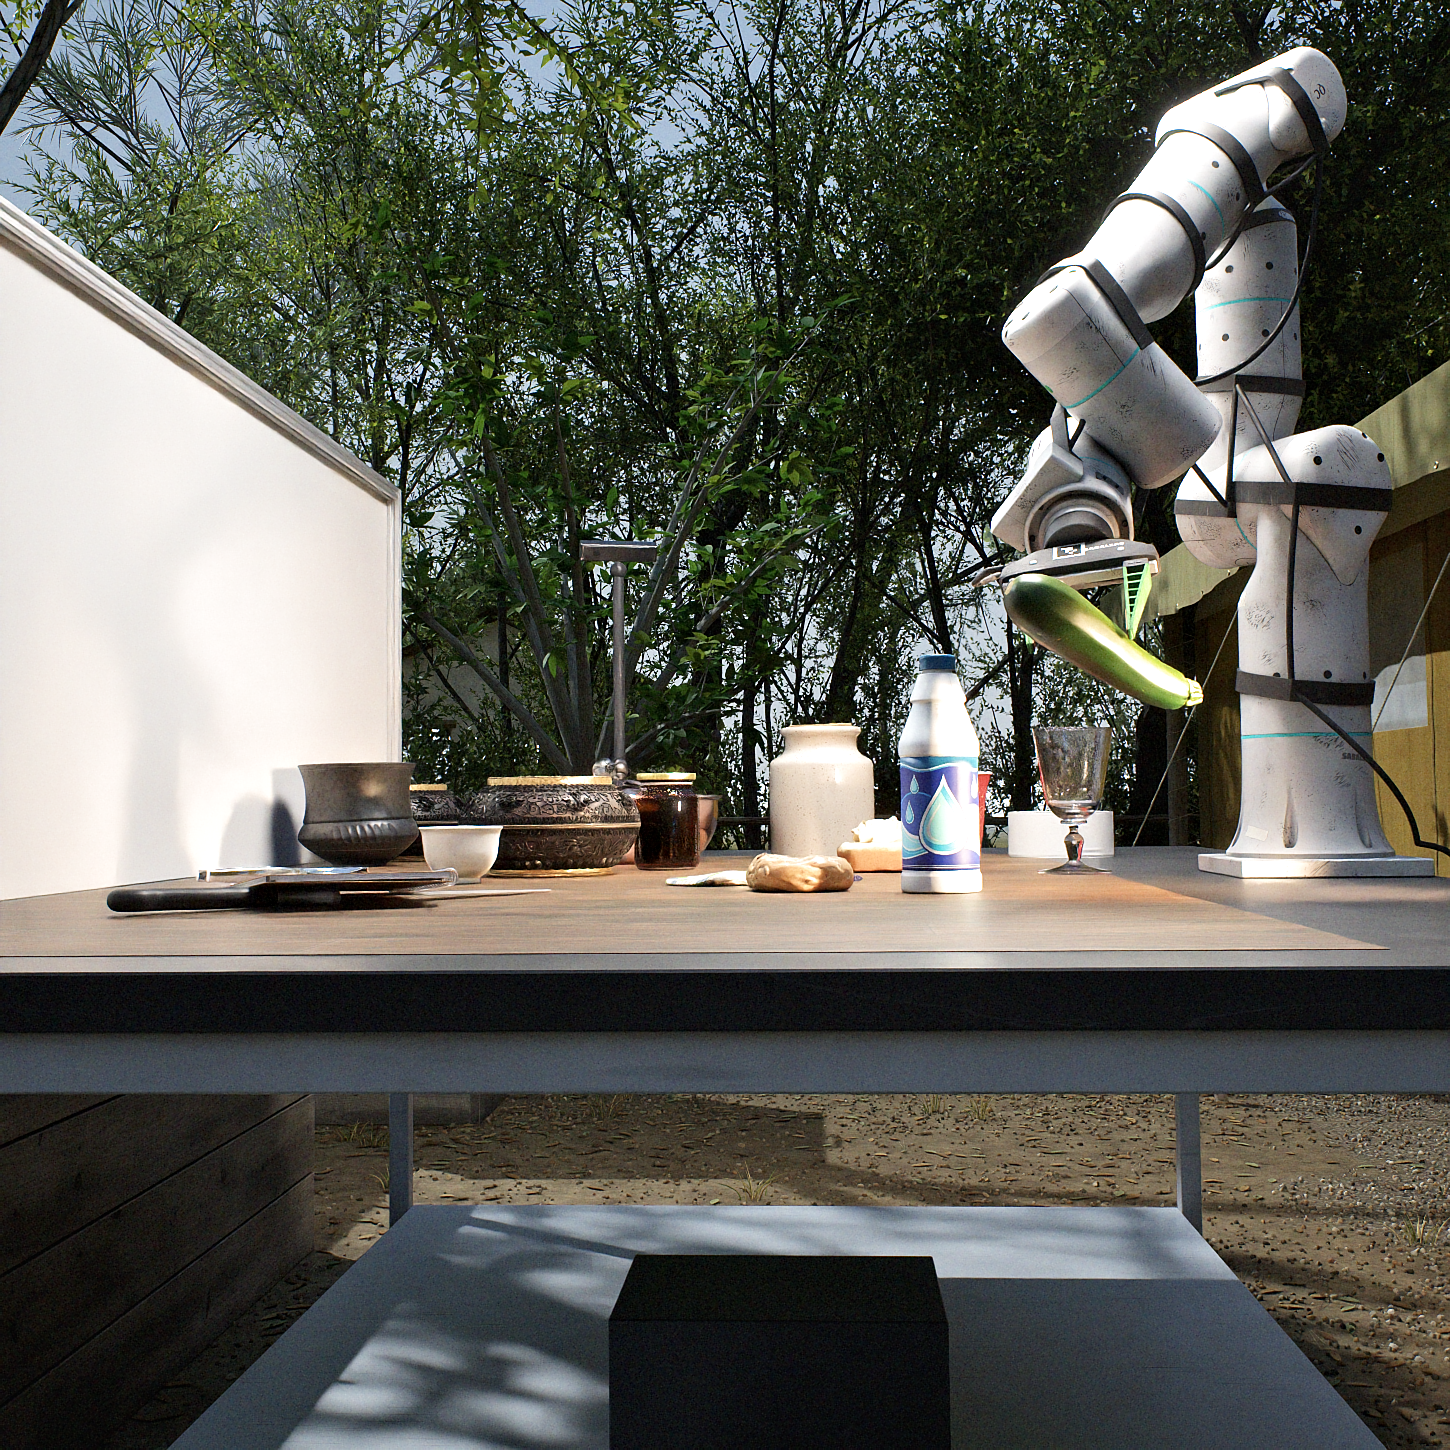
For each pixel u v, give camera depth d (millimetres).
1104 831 2173
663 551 8242
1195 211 1560
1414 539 6442
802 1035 785
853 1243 2405
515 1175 3864
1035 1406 1753
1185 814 9826
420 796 2271
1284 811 1609
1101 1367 1871
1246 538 1684
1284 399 1696
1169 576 8447
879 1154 4057
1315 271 11106
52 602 1533
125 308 1664
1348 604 1614
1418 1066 767
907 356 12739
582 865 1760
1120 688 1341
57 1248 2139
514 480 7746
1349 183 10919
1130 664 1325
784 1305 1632
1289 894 1319
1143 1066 774
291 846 2212
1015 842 2199
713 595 8771
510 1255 2361
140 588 1732
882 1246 2387
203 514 1912
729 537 8401
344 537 2479
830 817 2135
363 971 790
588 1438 1678
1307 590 1611
